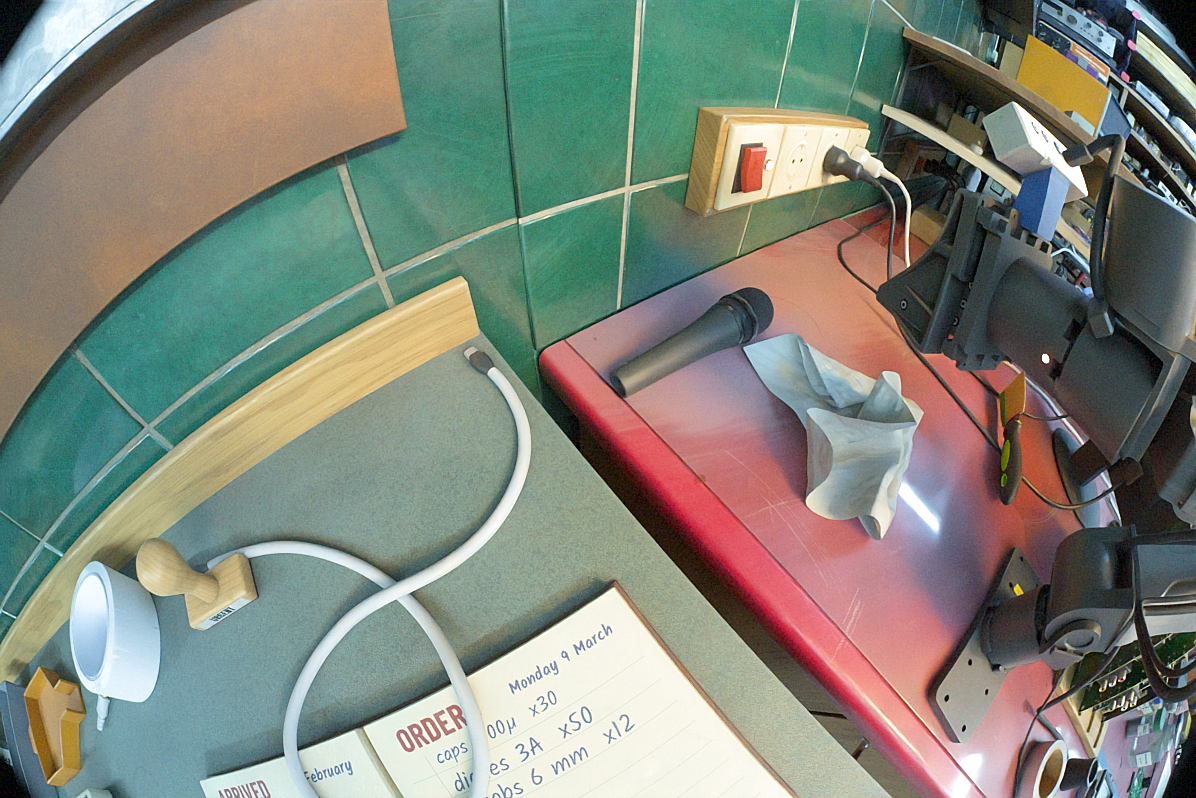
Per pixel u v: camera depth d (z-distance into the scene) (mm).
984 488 278
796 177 355
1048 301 98
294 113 110
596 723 141
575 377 345
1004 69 560
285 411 212
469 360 274
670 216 342
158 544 111
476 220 236
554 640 164
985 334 147
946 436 316
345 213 176
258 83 87
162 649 125
